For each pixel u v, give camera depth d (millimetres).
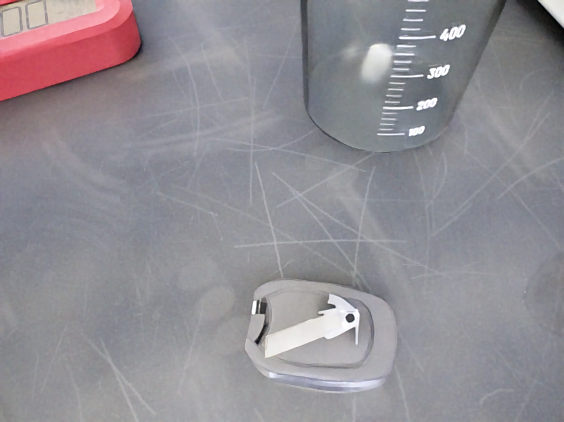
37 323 180
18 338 177
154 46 269
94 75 258
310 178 210
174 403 161
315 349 155
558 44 249
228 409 159
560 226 190
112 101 245
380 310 162
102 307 182
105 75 257
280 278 171
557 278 177
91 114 241
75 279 189
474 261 183
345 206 201
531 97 229
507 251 185
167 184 213
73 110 243
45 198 213
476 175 206
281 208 202
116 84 253
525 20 262
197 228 199
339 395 159
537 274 179
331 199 203
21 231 204
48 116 242
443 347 166
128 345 173
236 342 171
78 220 205
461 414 154
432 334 169
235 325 175
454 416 153
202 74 253
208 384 163
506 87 234
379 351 155
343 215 198
